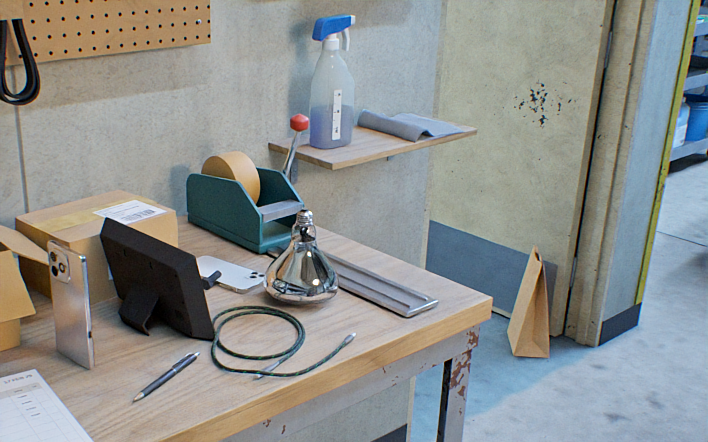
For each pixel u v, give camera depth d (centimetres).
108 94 158.5
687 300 357.7
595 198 303.8
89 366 117.8
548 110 302.5
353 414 236.1
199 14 159.4
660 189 313.0
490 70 315.6
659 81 289.6
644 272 325.3
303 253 134.6
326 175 201.4
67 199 159.6
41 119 151.6
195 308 123.2
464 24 318.9
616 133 290.9
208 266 148.6
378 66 201.5
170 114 168.5
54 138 154.3
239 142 181.7
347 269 148.0
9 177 151.0
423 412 277.5
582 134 295.3
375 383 130.4
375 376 129.9
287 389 116.3
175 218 143.4
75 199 160.7
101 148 161.0
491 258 336.1
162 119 167.7
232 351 122.9
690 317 343.6
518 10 301.4
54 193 157.6
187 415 109.1
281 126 187.9
